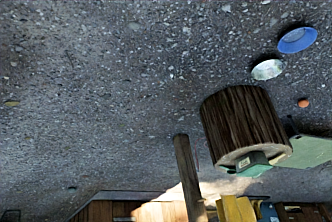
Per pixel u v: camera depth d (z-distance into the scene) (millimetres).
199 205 2078
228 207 2091
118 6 1300
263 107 1855
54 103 1825
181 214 3916
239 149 1713
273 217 4624
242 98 1858
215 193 4006
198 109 2108
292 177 3822
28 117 1918
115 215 3495
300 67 1855
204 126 2031
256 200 4547
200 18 1406
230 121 1808
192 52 1605
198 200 2077
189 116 2180
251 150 1747
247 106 1822
